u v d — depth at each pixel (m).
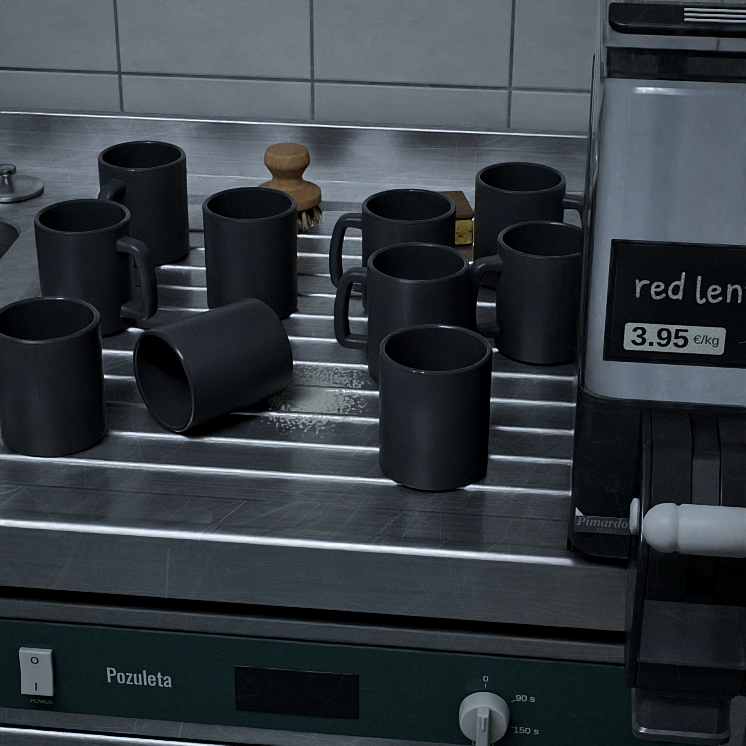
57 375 1.213
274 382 1.288
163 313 1.473
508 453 1.250
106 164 1.524
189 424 1.254
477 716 1.173
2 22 1.730
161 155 1.582
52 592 1.221
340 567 1.138
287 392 1.342
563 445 1.267
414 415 1.177
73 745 1.267
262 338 1.274
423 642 1.186
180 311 1.477
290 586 1.150
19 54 1.744
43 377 1.211
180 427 1.263
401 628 1.185
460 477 1.202
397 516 1.164
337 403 1.325
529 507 1.188
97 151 1.764
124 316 1.426
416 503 1.192
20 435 1.237
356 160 1.733
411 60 1.696
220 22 1.702
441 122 1.721
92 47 1.731
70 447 1.242
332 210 1.691
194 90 1.738
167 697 1.232
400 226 1.405
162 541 1.146
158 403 1.296
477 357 1.217
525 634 1.177
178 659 1.216
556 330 1.367
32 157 1.776
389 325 1.319
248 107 1.739
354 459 1.247
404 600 1.143
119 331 1.440
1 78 1.758
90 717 1.253
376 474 1.228
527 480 1.221
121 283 1.416
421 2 1.669
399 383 1.173
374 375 1.353
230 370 1.254
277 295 1.445
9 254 1.572
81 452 1.255
